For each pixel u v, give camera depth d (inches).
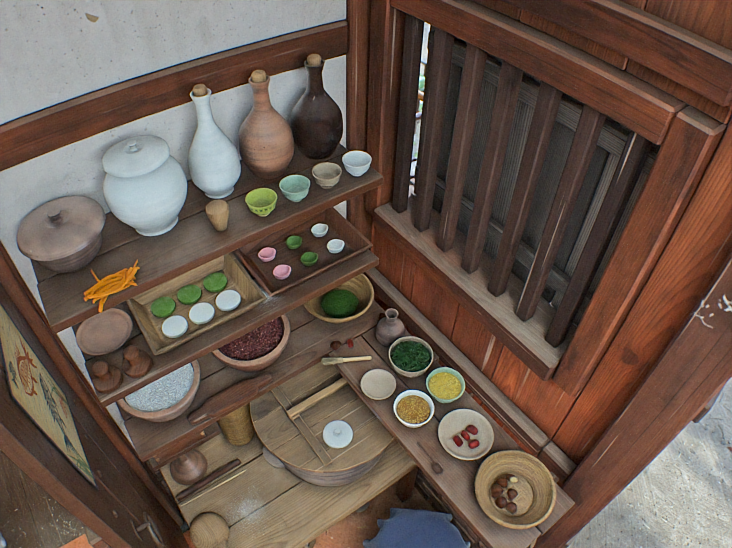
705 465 95.43
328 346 64.35
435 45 45.08
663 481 93.40
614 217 37.78
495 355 59.39
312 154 51.05
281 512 70.01
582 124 36.50
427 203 57.36
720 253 32.43
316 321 66.93
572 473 52.49
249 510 69.96
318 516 69.87
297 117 48.67
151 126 44.25
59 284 39.65
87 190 43.91
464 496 51.99
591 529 87.40
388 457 76.27
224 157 44.36
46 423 34.79
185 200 47.11
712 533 85.95
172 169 41.12
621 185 36.00
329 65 52.06
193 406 57.92
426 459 54.71
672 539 85.60
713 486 92.33
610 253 44.92
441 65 45.76
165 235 43.86
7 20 31.85
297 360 62.79
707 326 32.68
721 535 85.59
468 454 54.57
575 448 54.31
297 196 46.10
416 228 60.44
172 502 83.45
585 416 50.86
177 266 41.45
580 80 34.01
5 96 34.86
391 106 54.52
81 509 34.34
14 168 38.49
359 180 49.80
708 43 26.52
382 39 49.03
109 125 41.15
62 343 51.68
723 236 31.78
